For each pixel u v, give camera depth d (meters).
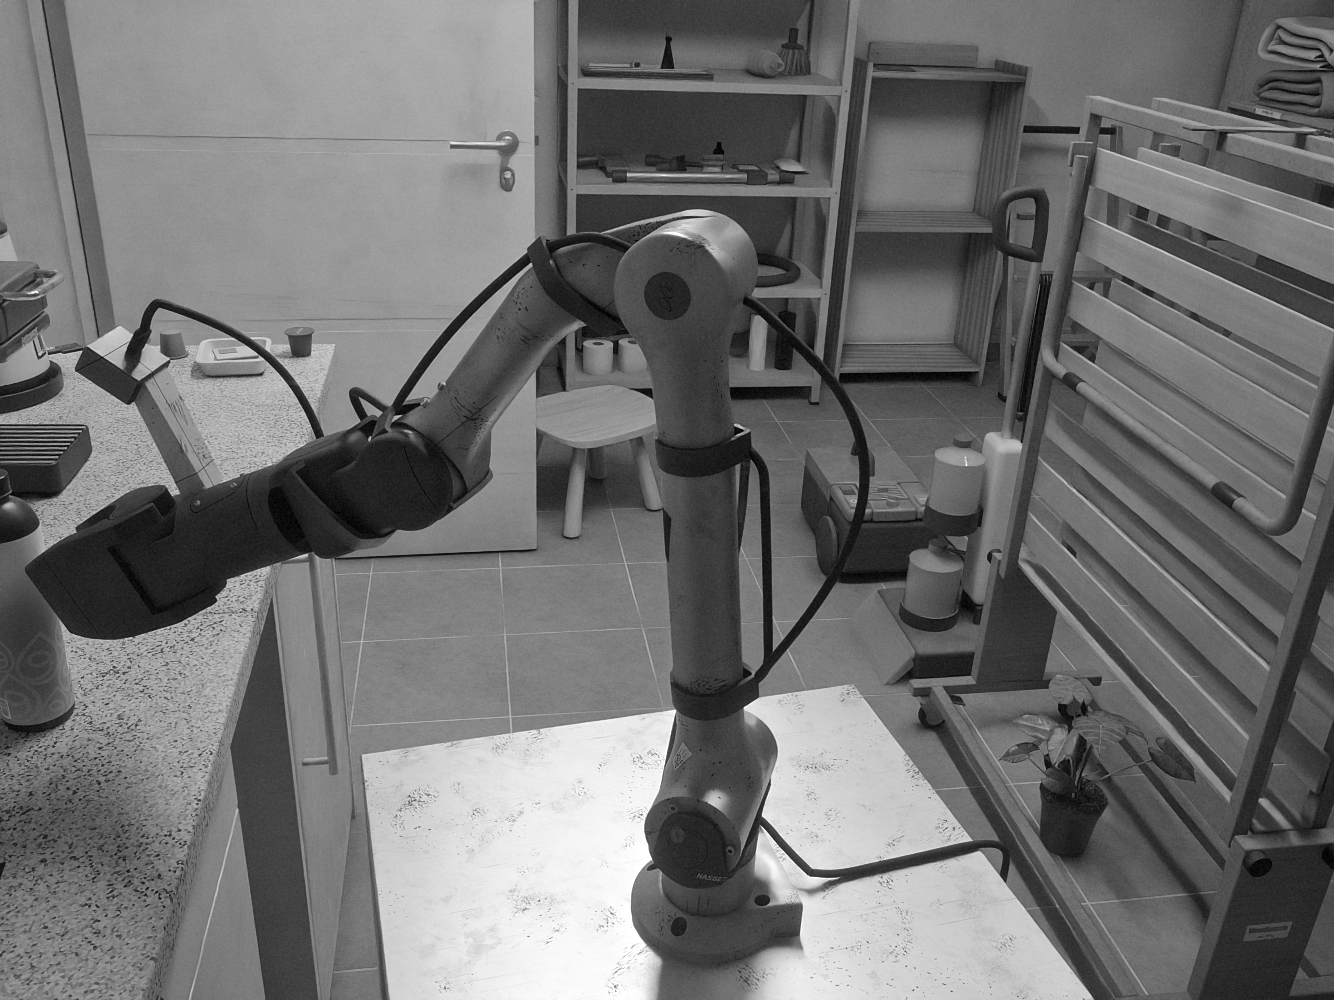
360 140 2.638
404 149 2.663
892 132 4.323
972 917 0.854
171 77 2.517
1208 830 2.086
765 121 4.233
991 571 2.381
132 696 0.981
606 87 3.675
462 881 0.864
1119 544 1.957
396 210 2.715
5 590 0.876
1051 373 2.156
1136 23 4.297
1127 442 2.083
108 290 2.726
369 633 2.754
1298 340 1.520
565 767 0.987
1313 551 1.467
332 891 1.826
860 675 2.686
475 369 0.713
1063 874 2.133
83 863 0.807
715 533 0.710
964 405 4.312
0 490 0.862
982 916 0.855
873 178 4.385
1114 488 1.967
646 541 3.234
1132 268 1.895
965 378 4.585
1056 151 4.453
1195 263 1.873
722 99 4.177
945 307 4.650
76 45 2.460
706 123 4.203
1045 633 2.445
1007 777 2.378
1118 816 2.284
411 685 2.573
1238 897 1.648
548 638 2.769
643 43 4.056
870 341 4.661
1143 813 2.295
